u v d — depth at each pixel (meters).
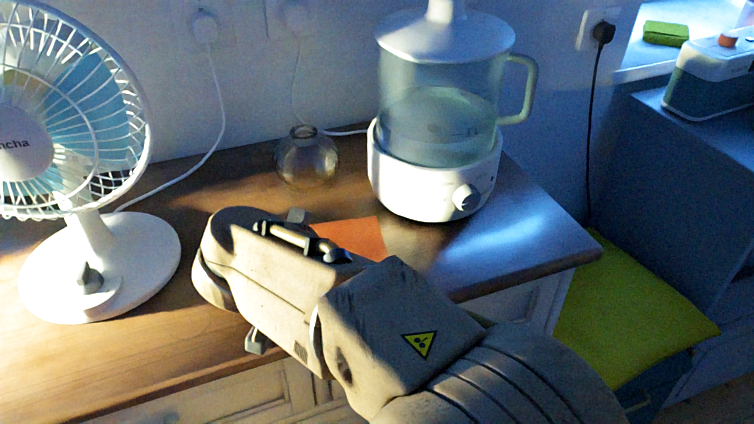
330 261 0.246
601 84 1.139
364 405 0.222
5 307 0.618
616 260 1.155
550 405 0.174
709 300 1.099
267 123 0.903
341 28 0.849
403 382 0.189
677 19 1.349
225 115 0.867
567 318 1.042
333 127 0.957
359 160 0.850
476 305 0.703
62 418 0.519
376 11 0.853
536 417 0.171
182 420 0.635
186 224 0.730
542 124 1.147
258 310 0.289
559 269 0.684
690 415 1.418
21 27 0.482
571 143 1.218
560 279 0.746
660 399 1.181
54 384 0.542
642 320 1.046
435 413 0.173
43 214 0.520
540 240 0.708
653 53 1.191
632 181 1.220
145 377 0.548
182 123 0.848
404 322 0.209
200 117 0.853
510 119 0.688
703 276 1.099
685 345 1.036
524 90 1.069
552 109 1.130
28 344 0.579
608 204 1.312
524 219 0.741
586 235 0.716
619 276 1.123
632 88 1.270
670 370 1.094
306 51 0.851
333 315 0.212
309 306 0.235
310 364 0.241
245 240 0.309
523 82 1.056
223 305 0.338
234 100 0.857
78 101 0.455
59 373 0.552
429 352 0.199
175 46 0.773
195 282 0.344
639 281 1.105
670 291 1.092
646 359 0.999
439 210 0.703
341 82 0.908
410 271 0.230
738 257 1.014
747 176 0.947
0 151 0.460
